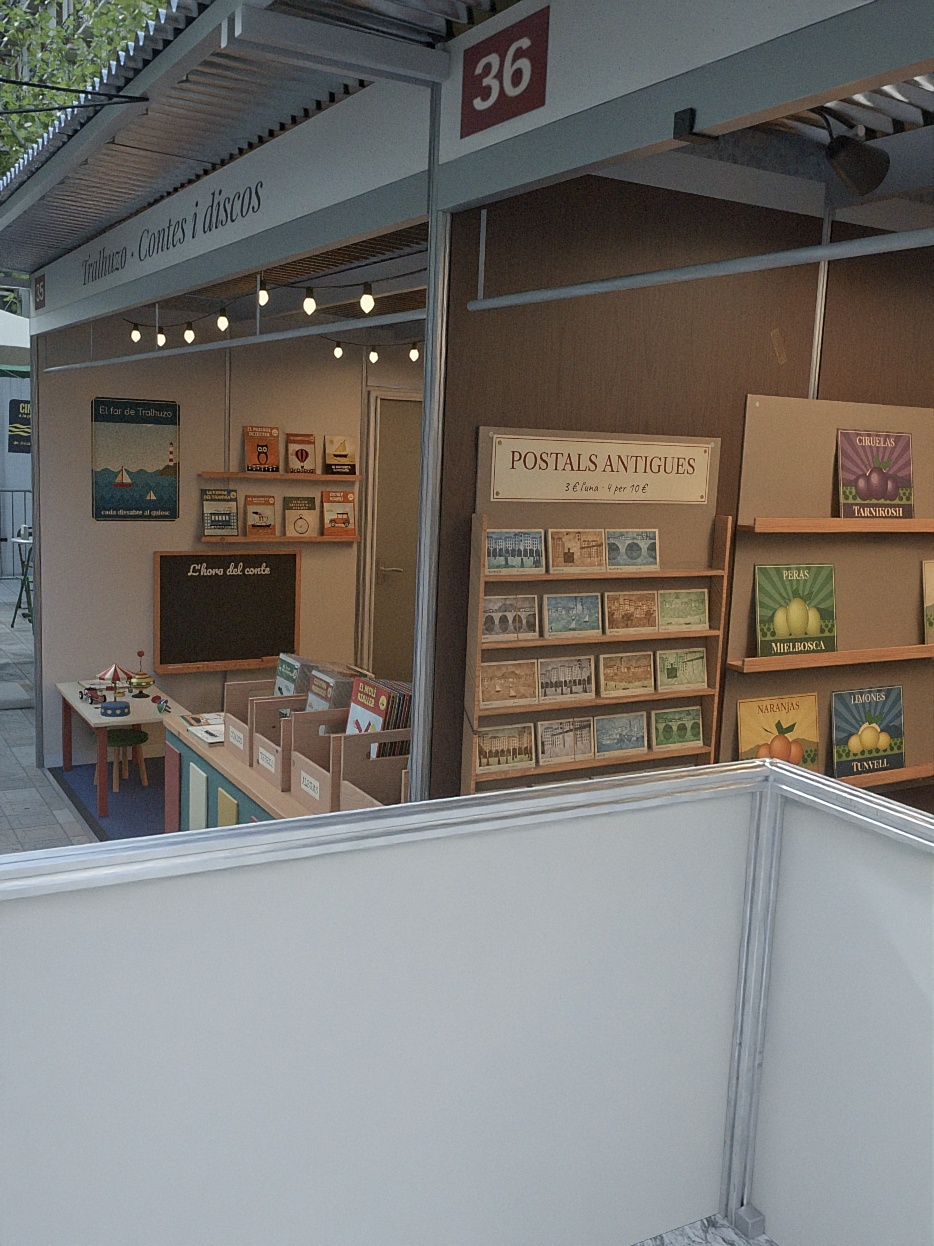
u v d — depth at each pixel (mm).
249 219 3014
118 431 6046
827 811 1378
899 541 2921
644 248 2403
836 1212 1429
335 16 2055
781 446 2671
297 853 1156
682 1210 1545
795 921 1472
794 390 2673
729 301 2537
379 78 2109
